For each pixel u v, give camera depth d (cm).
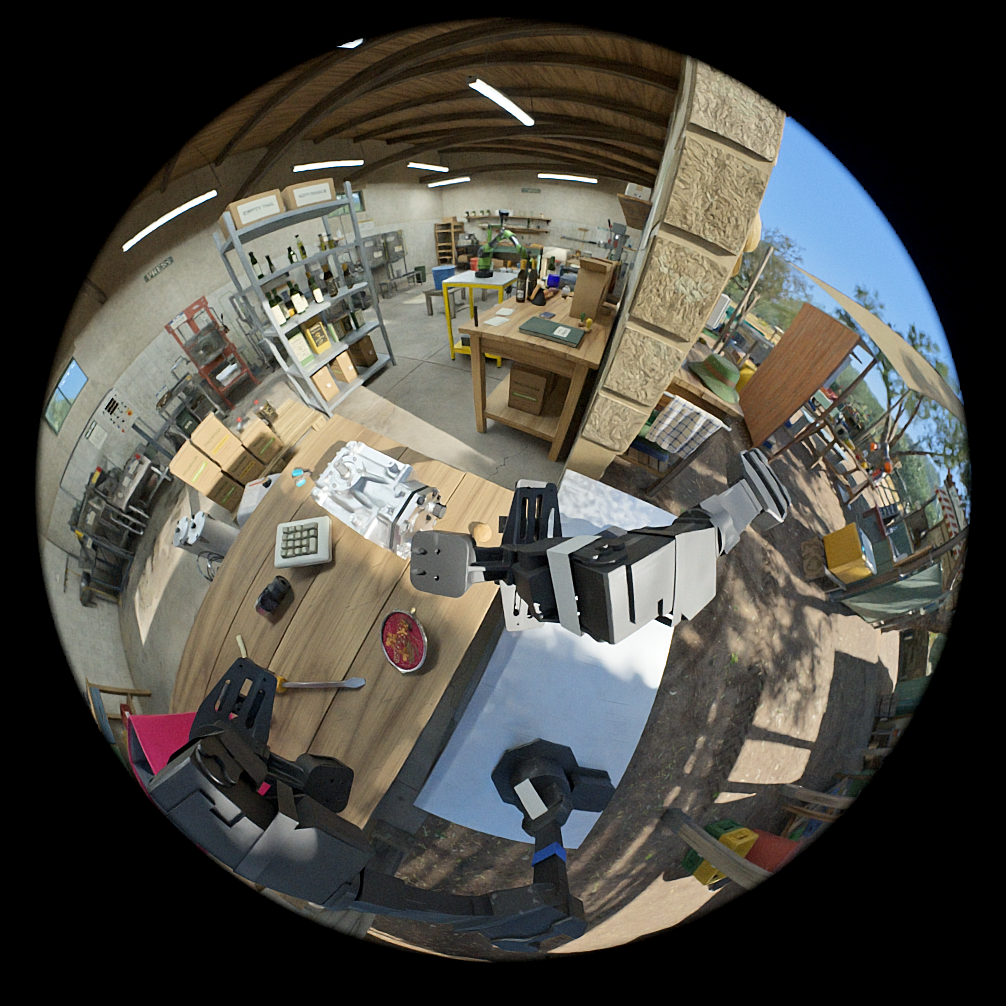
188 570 89.7
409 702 29.9
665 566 10.3
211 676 20.9
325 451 56.6
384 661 33.3
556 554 12.8
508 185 282.0
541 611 13.7
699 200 15.7
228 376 170.5
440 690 31.7
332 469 35.3
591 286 91.2
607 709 38.2
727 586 111.3
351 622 36.2
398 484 36.8
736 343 390.0
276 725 21.1
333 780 6.9
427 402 182.5
